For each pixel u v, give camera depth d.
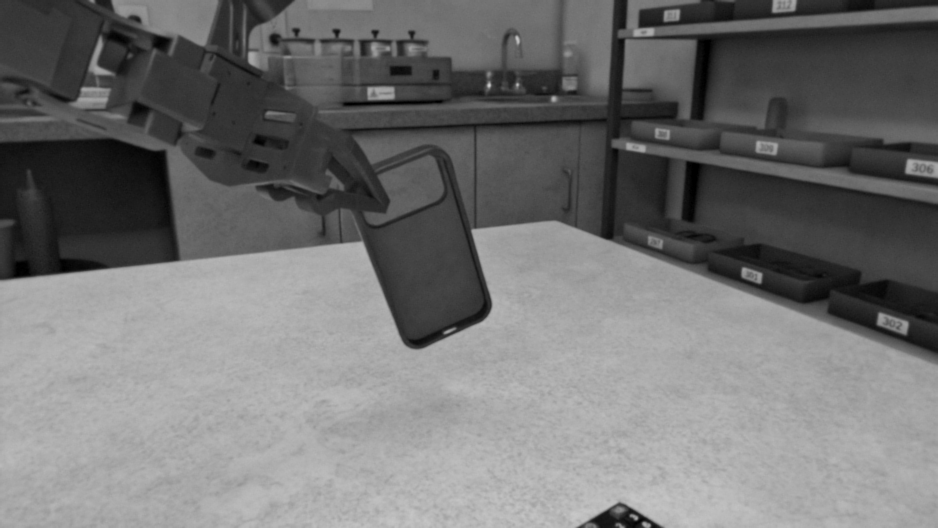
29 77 0.313
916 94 1.327
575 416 0.556
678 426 0.541
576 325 0.748
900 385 0.610
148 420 0.550
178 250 1.473
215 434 0.529
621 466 0.487
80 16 0.330
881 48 1.377
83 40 0.332
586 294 0.848
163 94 0.342
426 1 2.154
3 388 0.605
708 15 1.425
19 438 0.525
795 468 0.485
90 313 0.785
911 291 1.277
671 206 1.984
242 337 0.716
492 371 0.636
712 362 0.656
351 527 0.423
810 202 1.566
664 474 0.478
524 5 2.300
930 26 1.155
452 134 1.656
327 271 0.942
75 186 1.841
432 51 2.203
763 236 1.697
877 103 1.398
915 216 1.356
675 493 0.457
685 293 0.852
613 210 1.771
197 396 0.589
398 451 0.506
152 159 1.905
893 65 1.360
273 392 0.596
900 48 1.344
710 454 0.502
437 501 0.448
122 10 1.808
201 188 1.442
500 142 1.718
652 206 1.983
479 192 1.728
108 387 0.606
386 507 0.442
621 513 0.402
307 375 0.629
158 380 0.619
